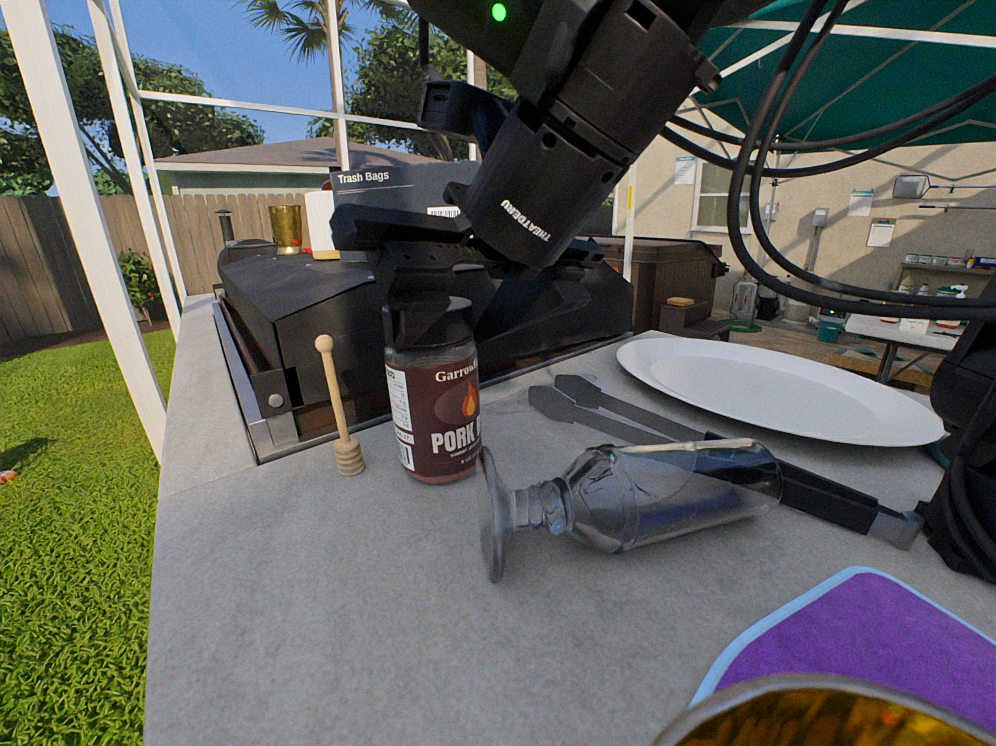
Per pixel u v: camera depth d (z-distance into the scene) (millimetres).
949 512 180
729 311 4954
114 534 1258
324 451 308
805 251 4360
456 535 224
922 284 3574
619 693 138
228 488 256
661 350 528
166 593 173
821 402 374
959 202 3196
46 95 528
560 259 228
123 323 685
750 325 4247
